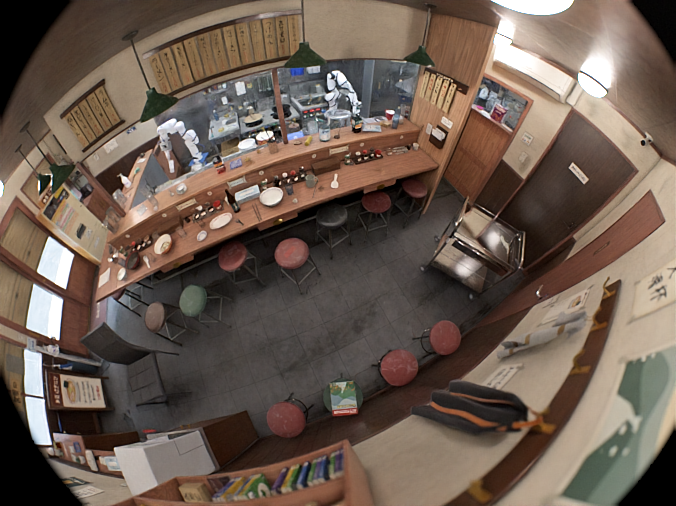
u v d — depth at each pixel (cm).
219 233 152.6
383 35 122.7
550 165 155.4
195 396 144.2
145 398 97.7
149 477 26.7
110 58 40.1
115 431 86.0
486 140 221.2
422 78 168.9
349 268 231.8
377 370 176.3
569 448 13.3
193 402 140.2
